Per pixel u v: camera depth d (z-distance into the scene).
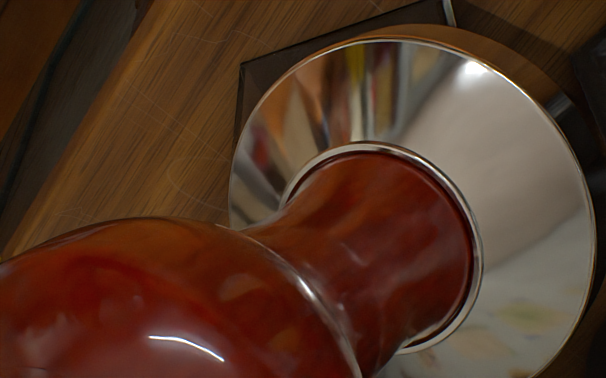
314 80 0.165
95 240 0.102
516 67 0.159
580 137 0.159
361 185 0.148
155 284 0.096
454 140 0.154
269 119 0.170
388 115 0.157
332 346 0.104
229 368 0.094
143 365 0.093
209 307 0.096
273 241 0.126
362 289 0.129
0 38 1.371
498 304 0.157
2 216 0.995
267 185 0.169
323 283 0.123
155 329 0.094
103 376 0.093
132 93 0.425
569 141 0.154
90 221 0.459
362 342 0.125
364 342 0.126
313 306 0.106
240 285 0.100
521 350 0.161
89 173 0.445
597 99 0.383
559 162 0.153
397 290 0.137
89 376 0.093
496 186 0.153
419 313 0.144
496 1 0.403
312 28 0.409
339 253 0.130
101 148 0.439
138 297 0.095
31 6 1.347
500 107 0.154
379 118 0.157
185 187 0.449
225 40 0.412
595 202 0.156
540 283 0.156
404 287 0.139
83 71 0.945
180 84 0.422
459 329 0.159
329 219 0.137
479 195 0.153
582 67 0.401
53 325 0.096
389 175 0.151
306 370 0.099
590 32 0.410
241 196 0.176
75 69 1.016
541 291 0.157
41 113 1.122
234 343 0.094
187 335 0.094
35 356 0.096
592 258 0.156
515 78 0.155
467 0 0.403
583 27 0.409
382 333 0.131
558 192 0.154
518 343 0.161
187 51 0.415
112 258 0.098
